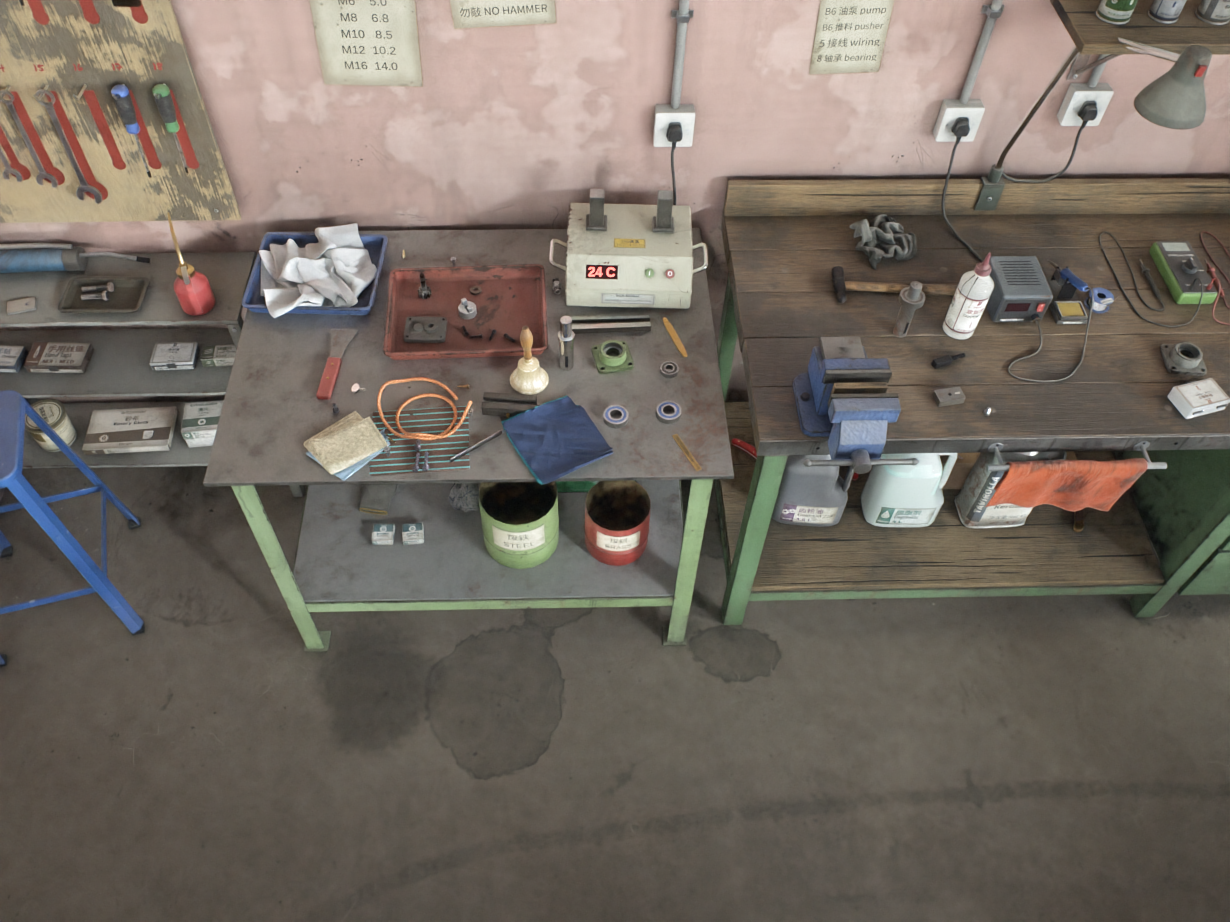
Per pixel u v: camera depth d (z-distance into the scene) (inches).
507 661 103.89
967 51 84.09
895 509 102.54
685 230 89.48
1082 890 90.81
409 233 96.03
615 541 95.88
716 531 113.68
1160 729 100.04
